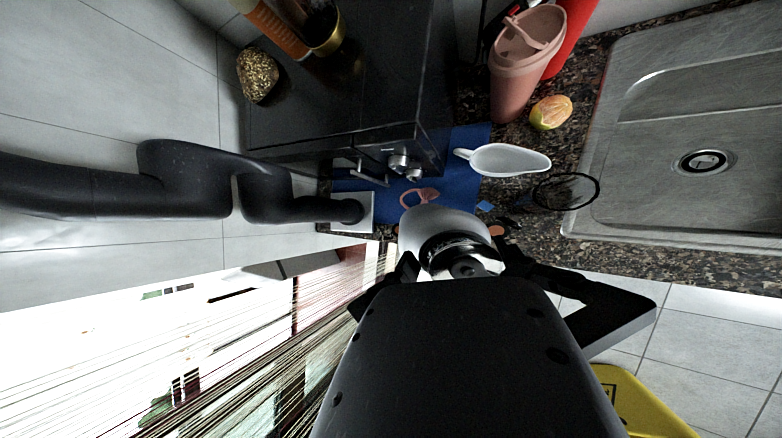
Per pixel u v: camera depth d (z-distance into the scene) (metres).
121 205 0.209
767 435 0.832
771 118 0.362
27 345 0.860
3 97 0.234
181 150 0.244
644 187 0.444
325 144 0.322
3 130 0.237
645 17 0.311
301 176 0.633
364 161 0.375
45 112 0.257
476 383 0.054
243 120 0.460
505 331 0.066
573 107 0.365
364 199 0.586
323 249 0.789
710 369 0.886
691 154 0.409
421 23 0.231
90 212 0.196
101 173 0.202
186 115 0.374
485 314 0.076
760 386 0.828
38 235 0.268
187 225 0.404
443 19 0.265
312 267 1.556
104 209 0.202
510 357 0.057
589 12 0.261
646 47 0.316
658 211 0.438
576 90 0.361
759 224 0.379
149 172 0.233
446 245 0.153
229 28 0.382
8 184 0.156
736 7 0.274
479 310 0.078
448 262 0.155
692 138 0.406
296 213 0.383
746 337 0.832
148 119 0.334
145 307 1.126
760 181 0.374
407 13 0.237
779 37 0.262
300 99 0.335
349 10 0.274
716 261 0.306
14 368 0.844
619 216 0.467
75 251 0.295
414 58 0.239
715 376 0.883
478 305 0.081
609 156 0.465
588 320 0.072
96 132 0.293
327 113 0.311
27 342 0.861
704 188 0.405
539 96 0.386
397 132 0.261
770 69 0.293
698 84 0.330
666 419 0.741
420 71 0.237
